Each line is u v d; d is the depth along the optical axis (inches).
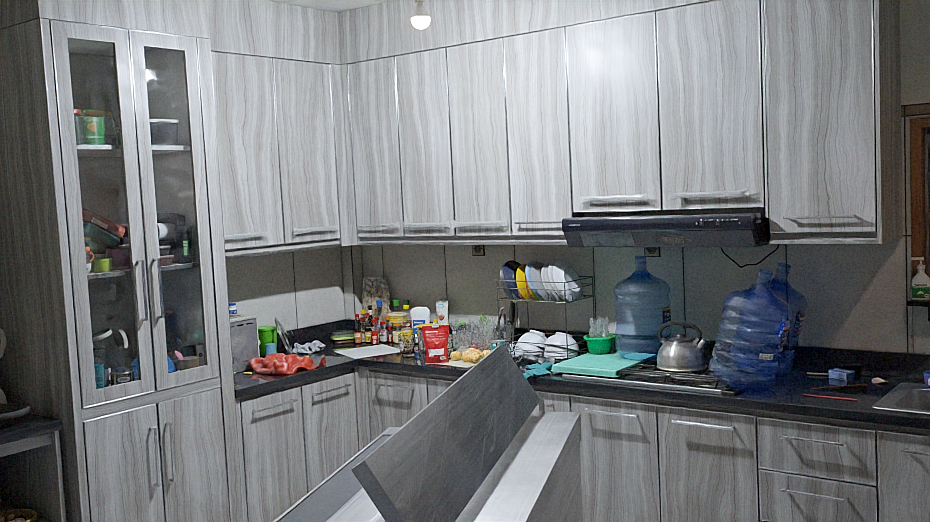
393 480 76.00
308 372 185.82
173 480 159.88
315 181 202.02
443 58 189.76
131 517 154.92
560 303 193.94
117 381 155.30
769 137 150.20
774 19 148.06
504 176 183.02
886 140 143.03
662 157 161.96
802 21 145.45
